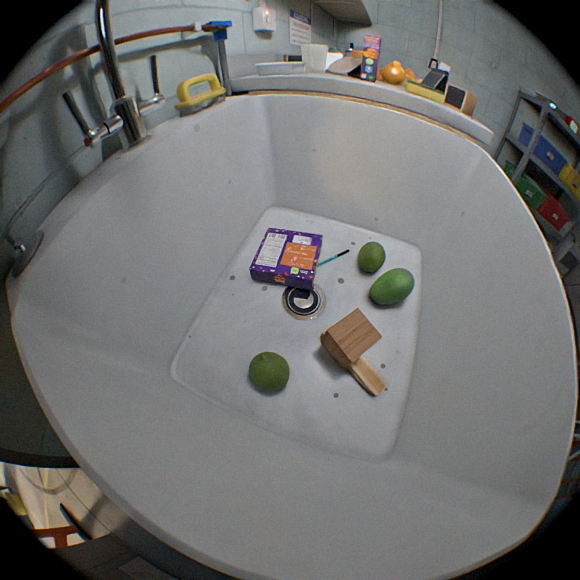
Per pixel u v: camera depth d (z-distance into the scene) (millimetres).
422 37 515
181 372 359
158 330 316
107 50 73
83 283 173
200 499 70
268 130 403
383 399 328
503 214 189
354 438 297
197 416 218
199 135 265
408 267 472
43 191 138
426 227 446
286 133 399
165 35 147
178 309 355
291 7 309
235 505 77
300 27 430
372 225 514
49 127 96
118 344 238
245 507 78
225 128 309
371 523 79
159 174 232
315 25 499
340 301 431
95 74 106
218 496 80
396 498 123
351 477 176
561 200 698
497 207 204
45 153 113
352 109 308
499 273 189
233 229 454
